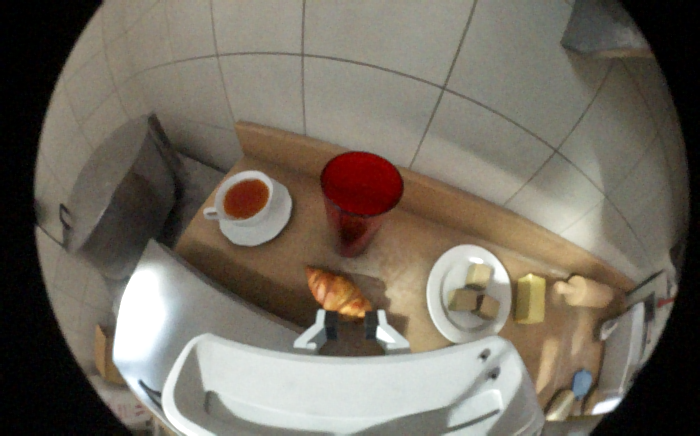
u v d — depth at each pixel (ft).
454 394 0.190
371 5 0.517
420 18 0.513
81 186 0.414
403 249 1.135
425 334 0.868
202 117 1.328
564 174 0.724
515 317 0.919
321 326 0.381
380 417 0.169
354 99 0.901
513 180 0.919
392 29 0.582
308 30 0.655
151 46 0.691
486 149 0.858
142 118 0.924
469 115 0.765
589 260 0.935
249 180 1.055
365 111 0.938
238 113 1.188
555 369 0.633
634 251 0.618
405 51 0.644
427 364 0.259
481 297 0.919
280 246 1.042
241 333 0.538
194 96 1.140
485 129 0.782
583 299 0.782
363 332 0.851
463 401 0.176
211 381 0.170
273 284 0.920
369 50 0.683
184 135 1.664
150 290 0.499
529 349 0.782
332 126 1.075
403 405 0.186
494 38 0.462
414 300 0.972
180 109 1.316
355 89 0.855
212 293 0.592
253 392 0.181
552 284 1.073
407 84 0.760
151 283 0.519
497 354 0.246
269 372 0.227
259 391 0.186
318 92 0.920
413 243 1.165
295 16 0.601
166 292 0.527
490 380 0.192
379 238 1.156
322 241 1.098
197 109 1.260
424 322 0.906
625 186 0.470
